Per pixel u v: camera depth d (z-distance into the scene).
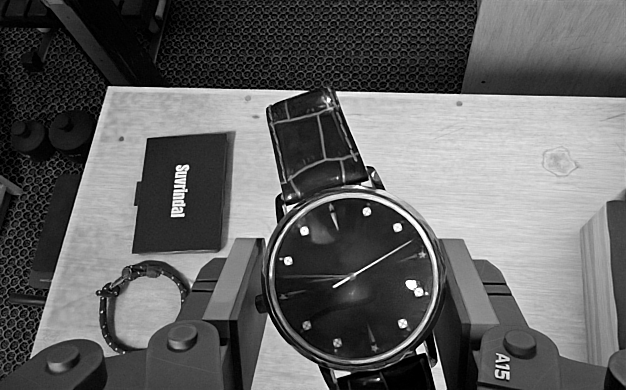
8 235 1.571
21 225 1.585
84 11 1.232
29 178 1.644
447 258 0.122
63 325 0.470
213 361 0.090
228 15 1.786
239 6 1.806
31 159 1.636
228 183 0.503
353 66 1.650
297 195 0.125
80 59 1.794
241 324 0.107
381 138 0.501
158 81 1.604
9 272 1.531
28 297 0.508
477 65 1.219
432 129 0.499
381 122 0.508
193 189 0.492
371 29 1.695
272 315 0.116
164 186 0.496
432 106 0.508
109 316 0.468
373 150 0.498
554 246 0.444
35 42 1.852
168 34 1.801
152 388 0.085
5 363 1.425
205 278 0.125
